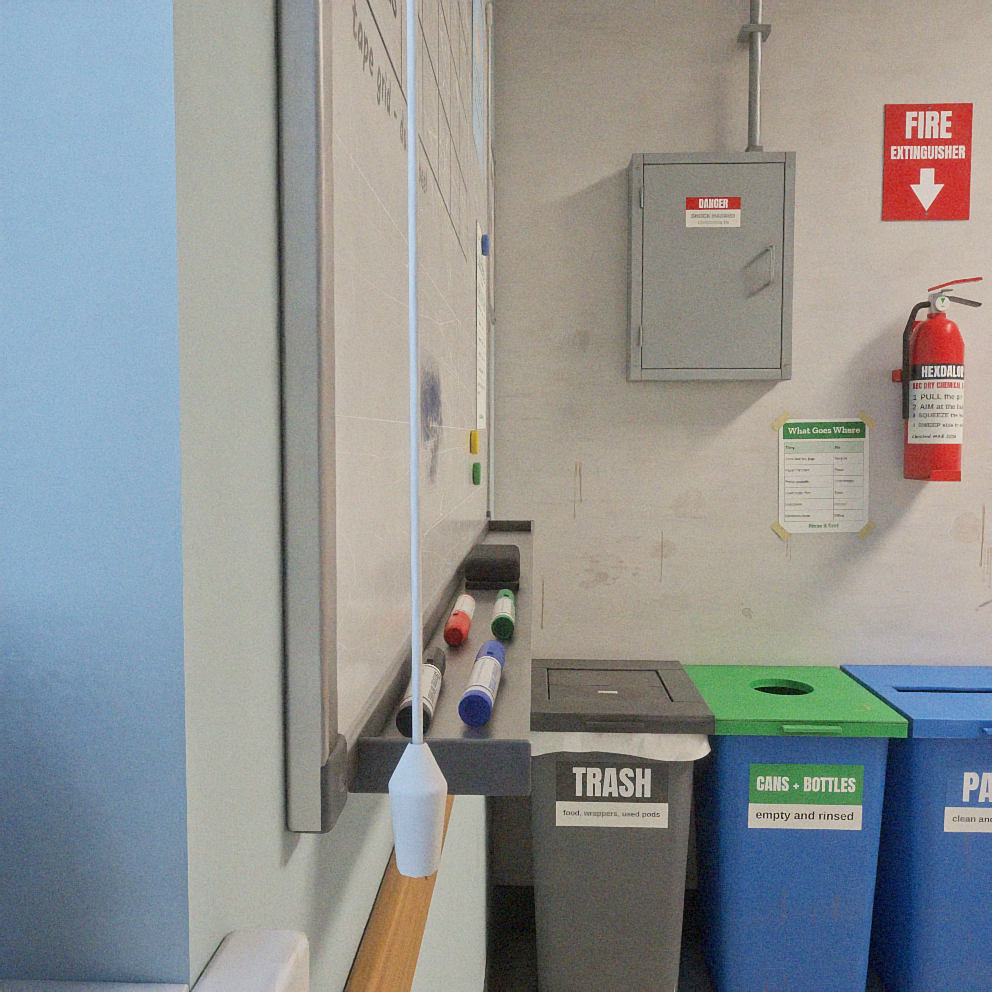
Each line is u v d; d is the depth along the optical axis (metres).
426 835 0.208
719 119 1.918
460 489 0.960
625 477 1.968
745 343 1.859
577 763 1.623
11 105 0.227
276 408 0.316
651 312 1.864
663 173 1.847
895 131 1.901
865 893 1.634
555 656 1.997
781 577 1.966
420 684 0.210
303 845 0.355
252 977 0.240
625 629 1.987
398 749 0.381
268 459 0.306
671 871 1.637
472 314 1.130
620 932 1.652
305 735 0.326
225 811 0.265
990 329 1.918
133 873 0.237
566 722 1.596
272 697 0.312
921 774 1.616
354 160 0.394
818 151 1.913
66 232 0.229
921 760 1.613
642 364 1.870
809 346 1.936
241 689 0.279
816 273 1.927
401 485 0.536
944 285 1.843
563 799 1.631
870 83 1.901
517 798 2.018
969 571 1.949
